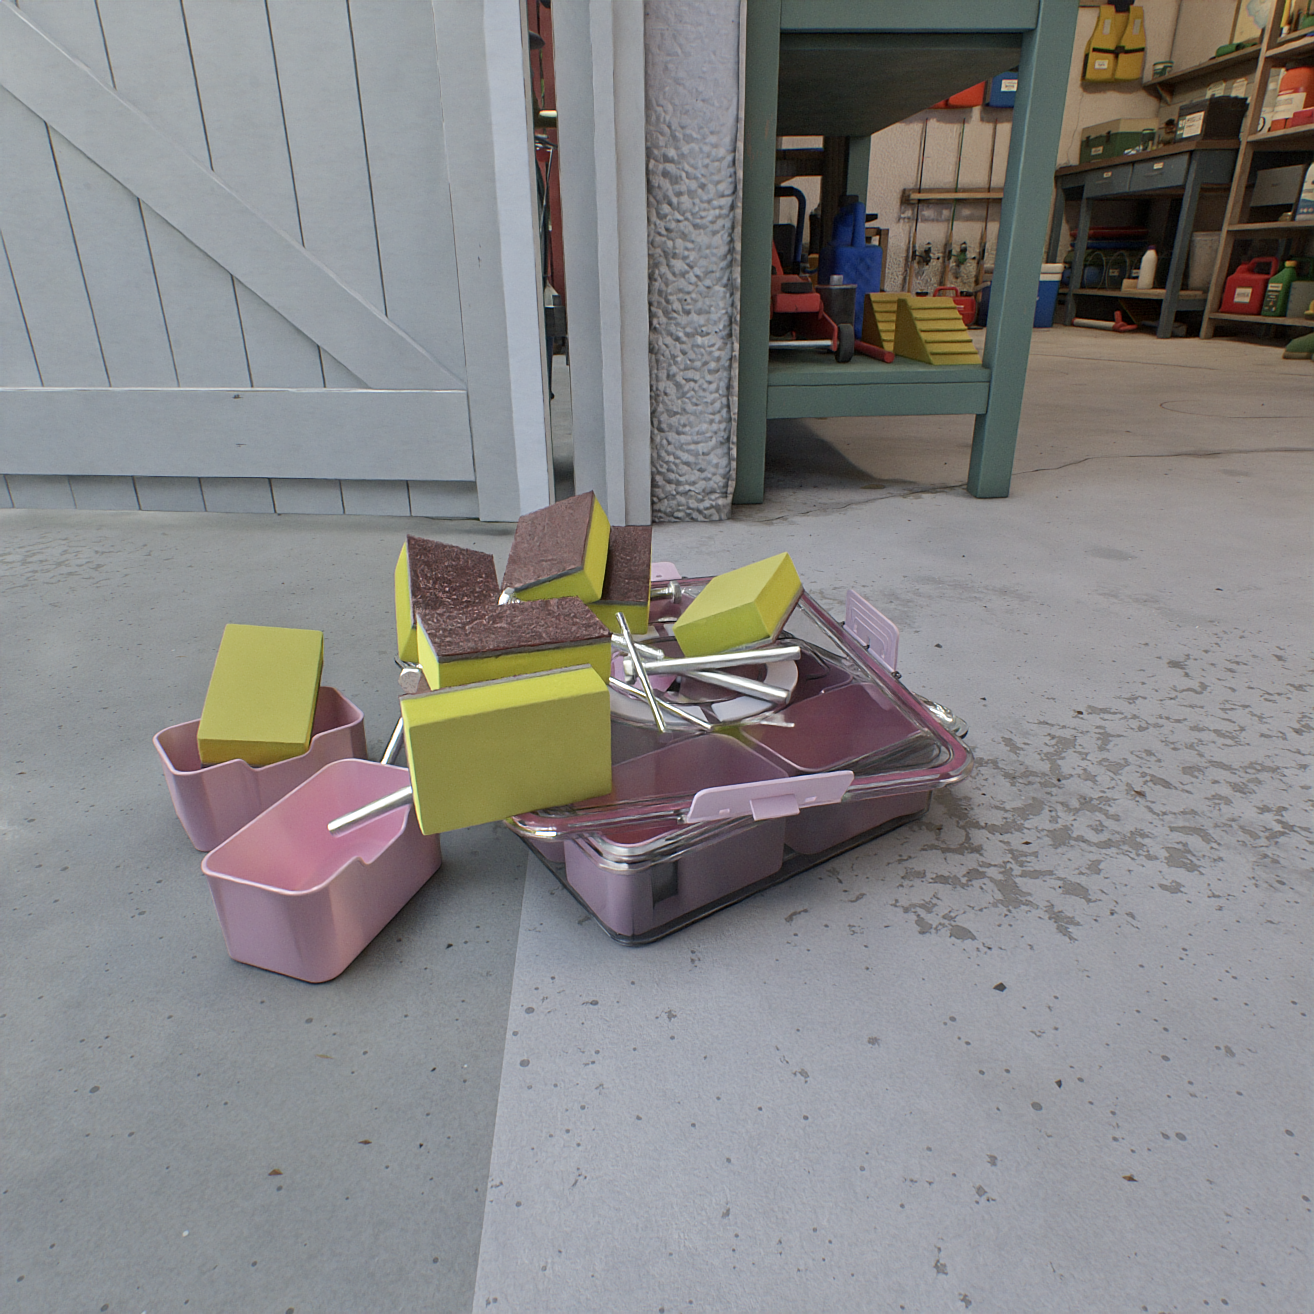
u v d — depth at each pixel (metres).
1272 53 3.861
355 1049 0.471
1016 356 1.440
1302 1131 0.420
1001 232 1.402
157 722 0.813
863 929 0.551
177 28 1.157
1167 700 0.830
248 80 1.171
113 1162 0.414
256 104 1.181
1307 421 2.204
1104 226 5.515
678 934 0.549
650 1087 0.448
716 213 1.254
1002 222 1.398
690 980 0.514
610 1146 0.418
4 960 0.536
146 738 0.786
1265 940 0.538
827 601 1.082
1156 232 5.359
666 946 0.540
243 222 1.221
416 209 1.209
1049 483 1.633
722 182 1.239
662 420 1.363
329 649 0.964
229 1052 0.471
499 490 1.326
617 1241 0.377
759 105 1.282
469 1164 0.410
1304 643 0.948
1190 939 0.539
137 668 0.924
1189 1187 0.396
